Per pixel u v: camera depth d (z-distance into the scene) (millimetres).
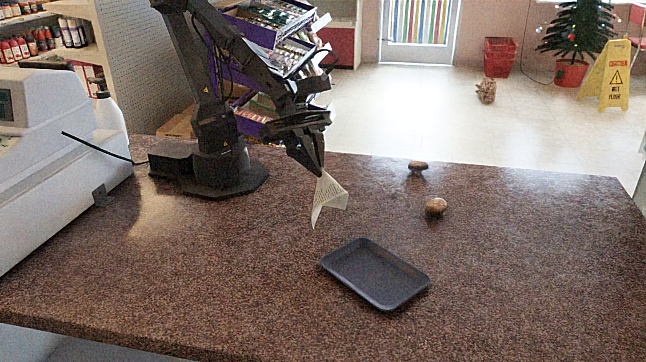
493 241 864
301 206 981
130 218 947
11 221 788
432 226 909
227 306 721
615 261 808
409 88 4891
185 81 3644
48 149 893
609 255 823
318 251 842
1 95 835
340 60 5511
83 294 748
